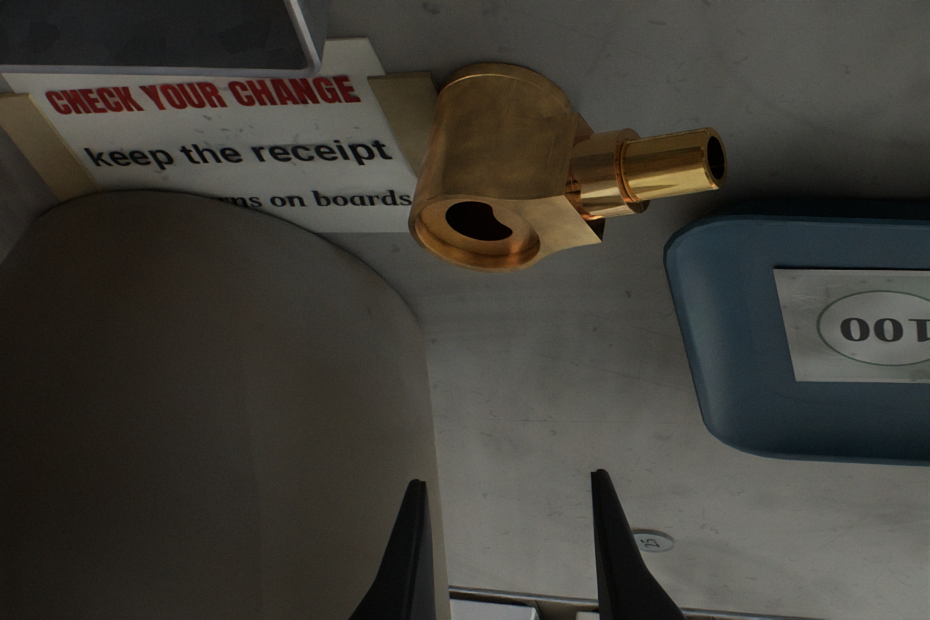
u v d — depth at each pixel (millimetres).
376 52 415
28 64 358
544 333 536
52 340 433
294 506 426
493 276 508
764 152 436
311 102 435
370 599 258
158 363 431
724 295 490
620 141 393
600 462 620
